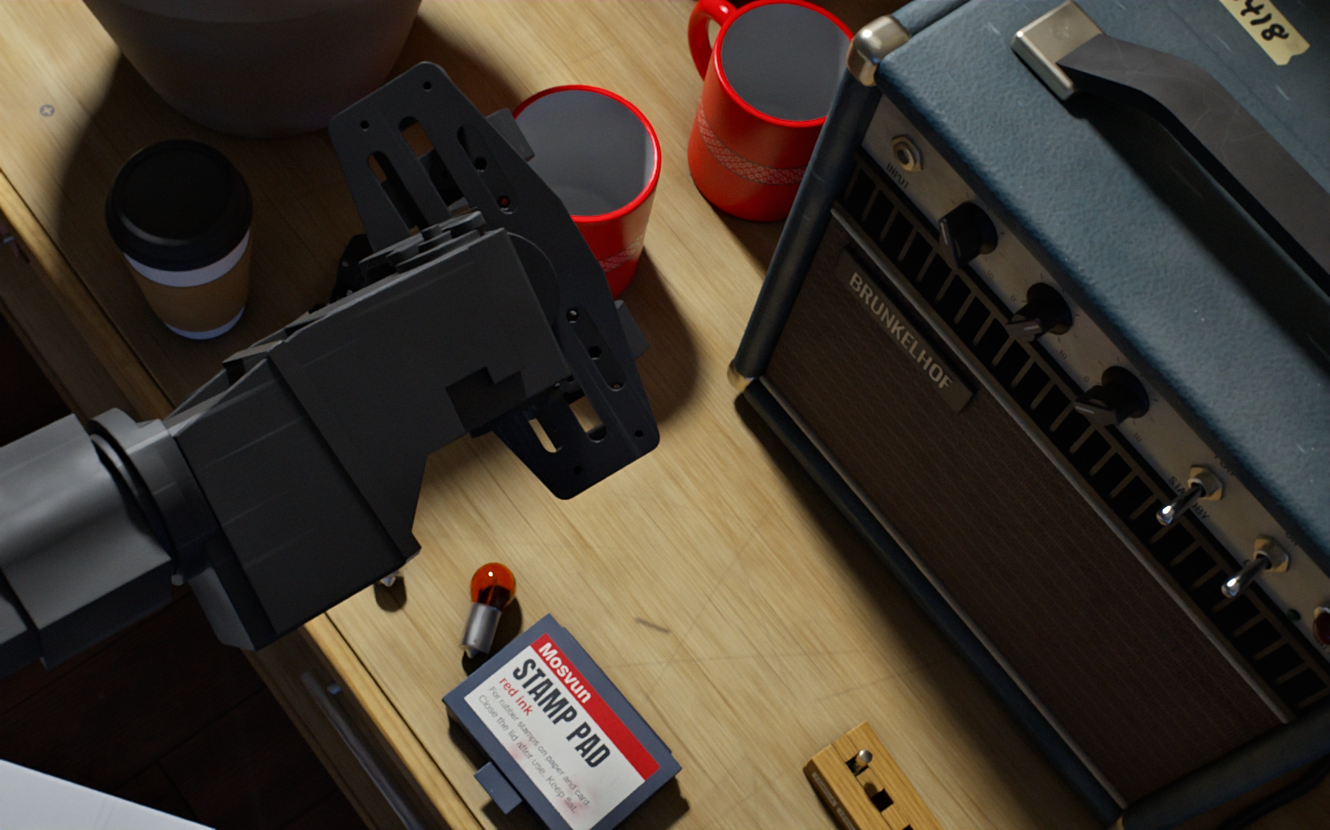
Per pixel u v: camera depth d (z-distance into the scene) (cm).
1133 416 62.0
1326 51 64.3
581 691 79.1
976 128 60.5
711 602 83.7
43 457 39.9
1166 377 57.8
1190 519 62.6
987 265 64.7
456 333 43.7
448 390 43.9
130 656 168.2
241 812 163.7
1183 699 70.3
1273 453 56.8
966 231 63.0
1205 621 65.4
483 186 55.4
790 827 79.7
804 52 90.6
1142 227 59.8
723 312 90.4
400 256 45.2
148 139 89.5
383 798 146.5
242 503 40.7
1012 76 61.6
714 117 87.2
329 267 88.0
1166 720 72.3
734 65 91.2
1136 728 74.8
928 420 74.7
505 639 81.4
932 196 65.2
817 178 69.1
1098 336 61.5
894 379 75.2
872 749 79.5
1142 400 61.1
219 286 79.4
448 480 84.2
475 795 78.2
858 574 85.4
